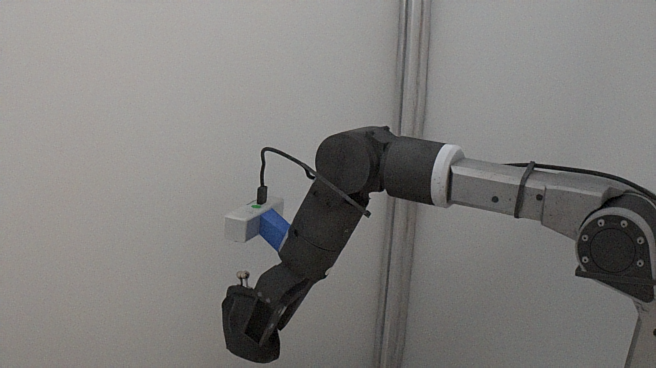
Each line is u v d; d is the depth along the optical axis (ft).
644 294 1.974
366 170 2.521
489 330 3.192
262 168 2.903
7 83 3.114
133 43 3.262
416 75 3.622
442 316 3.474
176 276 3.413
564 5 2.872
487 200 2.326
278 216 2.865
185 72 3.344
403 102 3.618
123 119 3.276
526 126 3.046
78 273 3.272
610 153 2.663
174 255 3.401
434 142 2.498
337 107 3.591
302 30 3.500
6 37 3.098
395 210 3.660
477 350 3.251
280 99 3.495
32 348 3.236
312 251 2.672
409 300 3.700
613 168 2.648
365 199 2.695
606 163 2.678
